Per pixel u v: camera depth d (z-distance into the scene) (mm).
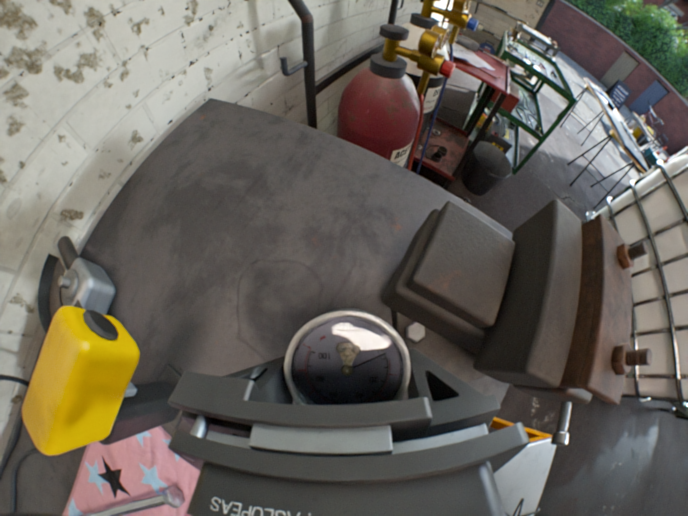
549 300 99
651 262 527
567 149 1760
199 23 224
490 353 128
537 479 280
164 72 241
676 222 381
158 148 296
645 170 787
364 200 270
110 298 201
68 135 152
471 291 141
